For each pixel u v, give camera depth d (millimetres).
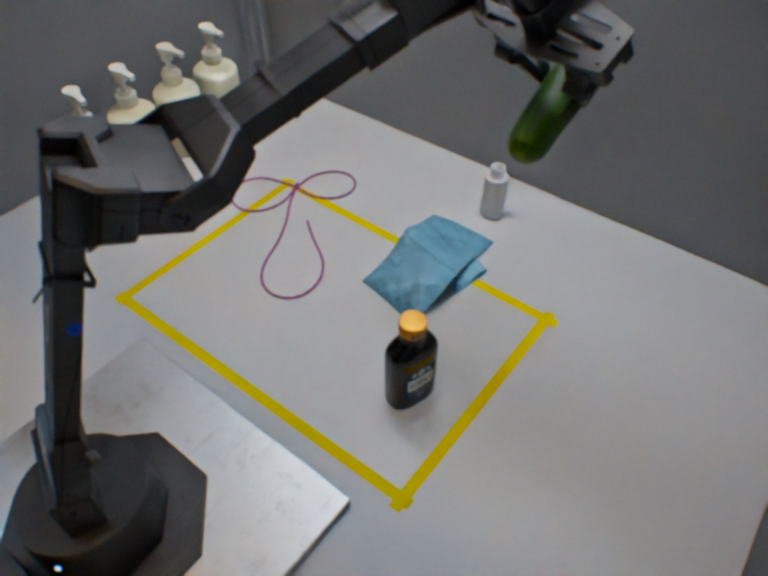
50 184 385
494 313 875
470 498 690
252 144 428
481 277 924
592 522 670
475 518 675
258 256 961
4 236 1001
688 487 696
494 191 969
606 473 708
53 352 455
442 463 720
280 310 884
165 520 653
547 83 607
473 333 851
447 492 696
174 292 911
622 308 878
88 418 749
